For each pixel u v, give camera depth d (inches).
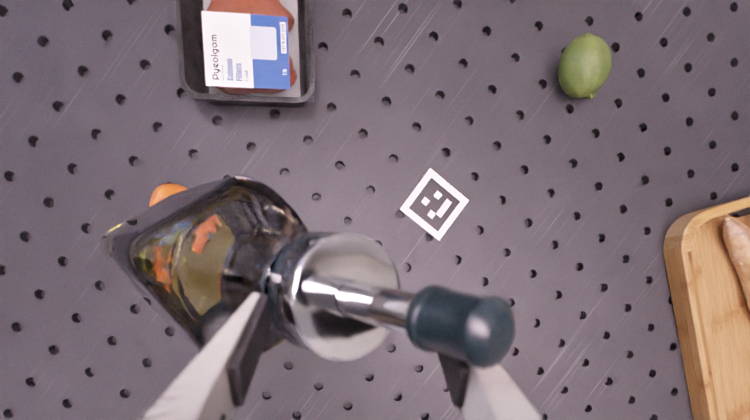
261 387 22.87
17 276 20.75
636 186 23.81
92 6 19.60
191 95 18.90
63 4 19.51
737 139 24.14
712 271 24.85
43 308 21.08
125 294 21.44
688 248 23.16
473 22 21.63
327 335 4.02
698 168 24.10
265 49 18.98
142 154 20.67
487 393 2.89
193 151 21.23
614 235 24.05
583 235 23.83
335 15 20.84
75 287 21.12
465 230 23.02
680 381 25.80
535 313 24.12
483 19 21.67
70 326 21.34
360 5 20.91
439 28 21.48
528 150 22.83
